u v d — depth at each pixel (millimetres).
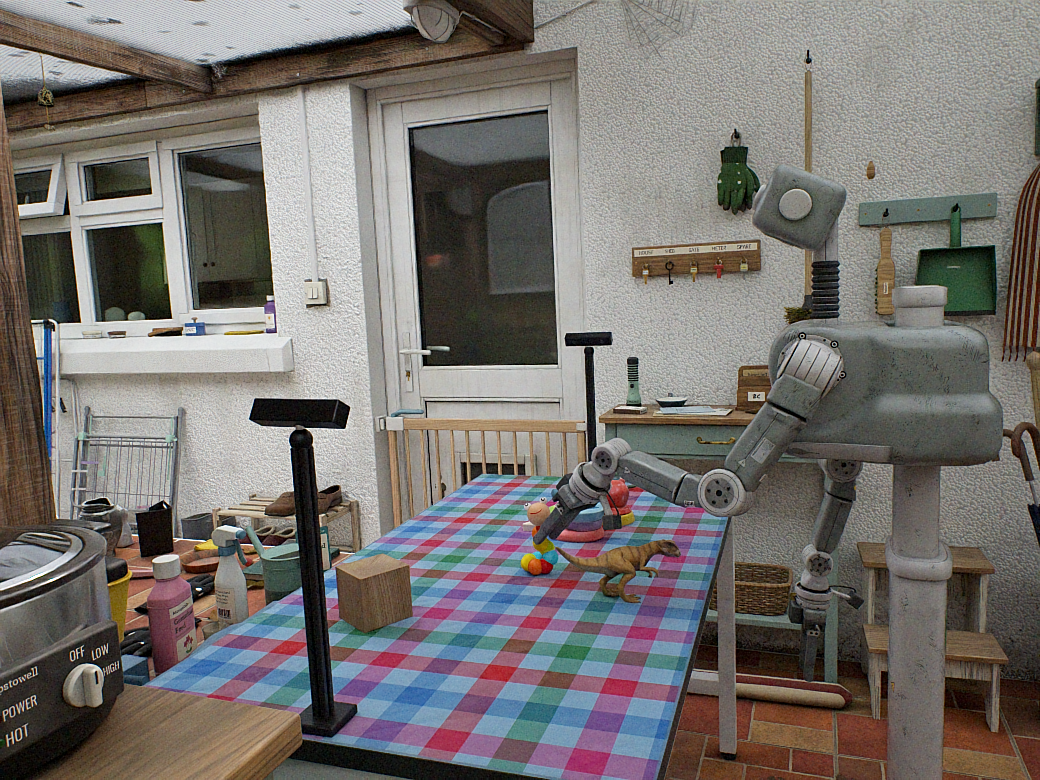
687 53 2549
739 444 1170
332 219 3088
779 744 2172
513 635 1199
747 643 2737
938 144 2339
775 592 2460
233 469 3423
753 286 2574
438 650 1160
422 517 1864
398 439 3253
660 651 1124
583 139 2703
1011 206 2296
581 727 938
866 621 2431
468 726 952
